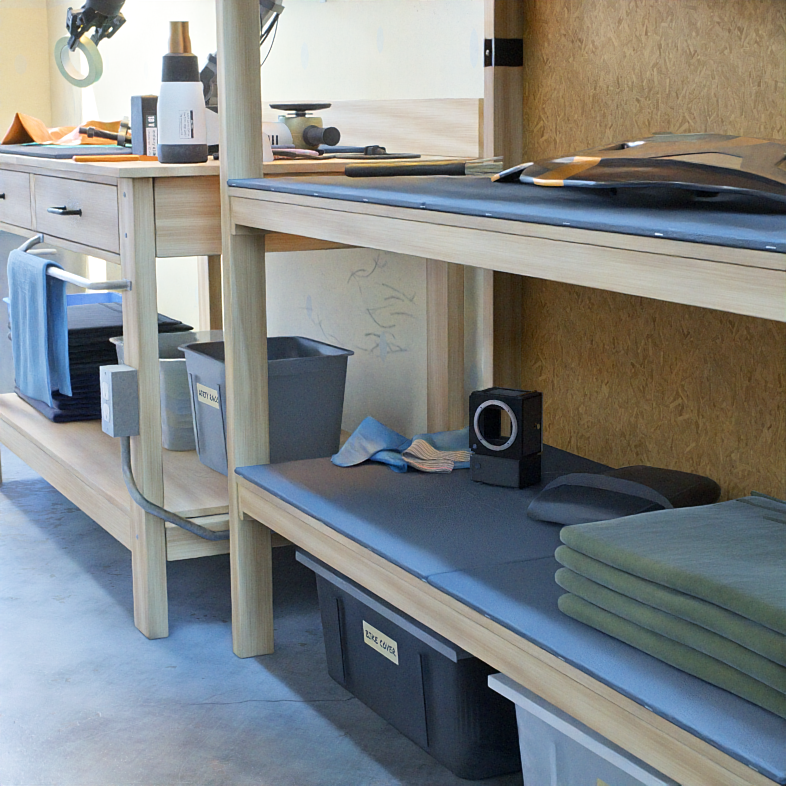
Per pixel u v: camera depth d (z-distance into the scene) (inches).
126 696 102.31
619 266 63.84
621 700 66.35
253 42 102.57
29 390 125.67
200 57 171.35
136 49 191.35
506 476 99.47
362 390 140.95
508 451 99.09
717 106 92.28
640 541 71.67
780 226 60.42
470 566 83.14
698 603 66.00
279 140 124.03
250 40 102.46
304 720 98.09
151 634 112.98
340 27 138.63
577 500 89.47
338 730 96.48
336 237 88.56
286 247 112.88
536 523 91.54
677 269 60.37
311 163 111.45
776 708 62.07
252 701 101.28
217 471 125.95
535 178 75.64
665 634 67.82
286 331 155.87
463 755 88.71
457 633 79.39
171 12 178.66
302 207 92.54
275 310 158.02
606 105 102.45
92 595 123.50
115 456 132.00
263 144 112.94
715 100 92.40
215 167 108.44
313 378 122.59
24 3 226.06
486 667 87.30
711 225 61.17
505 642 75.01
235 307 104.85
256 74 102.99
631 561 69.61
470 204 75.06
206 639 113.11
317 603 121.08
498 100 110.95
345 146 134.61
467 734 88.21
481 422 100.15
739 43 90.03
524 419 98.42
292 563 131.70
